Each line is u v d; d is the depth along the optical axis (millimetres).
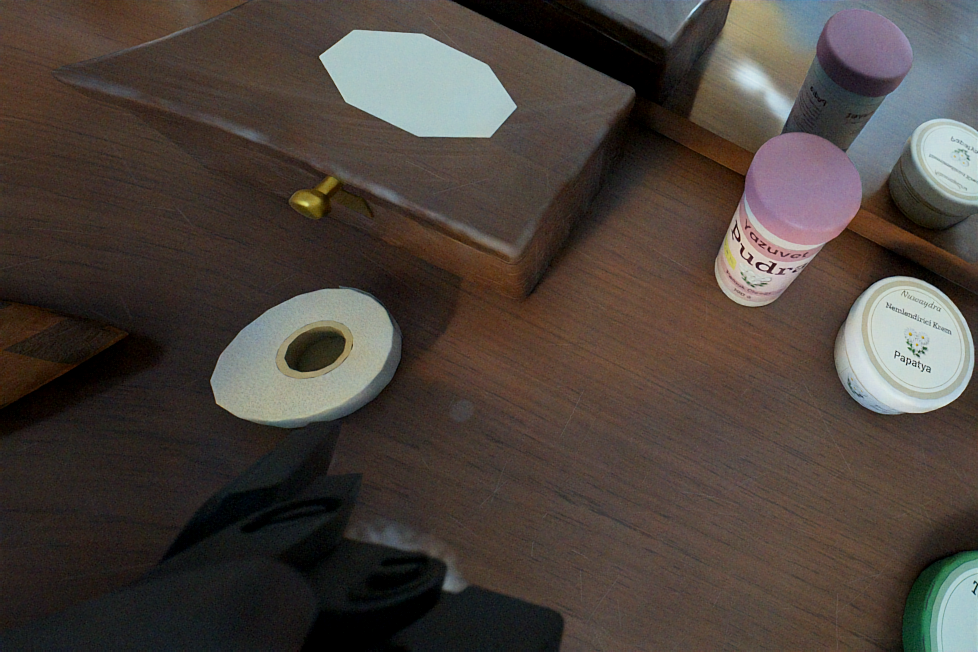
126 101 274
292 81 292
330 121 287
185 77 280
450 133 302
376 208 297
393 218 299
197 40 290
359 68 305
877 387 329
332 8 319
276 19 307
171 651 62
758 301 370
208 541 93
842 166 309
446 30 334
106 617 69
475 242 282
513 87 327
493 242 281
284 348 280
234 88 282
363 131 289
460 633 83
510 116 318
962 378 342
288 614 67
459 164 295
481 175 296
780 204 284
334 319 291
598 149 330
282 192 323
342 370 281
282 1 313
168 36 289
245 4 307
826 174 303
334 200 308
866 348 334
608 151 362
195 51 287
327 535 96
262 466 109
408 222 297
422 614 88
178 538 99
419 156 291
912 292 363
